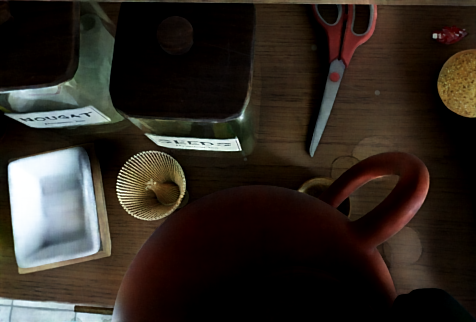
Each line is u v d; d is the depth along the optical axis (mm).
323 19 496
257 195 109
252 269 96
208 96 331
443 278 443
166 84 336
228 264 96
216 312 92
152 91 336
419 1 158
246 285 94
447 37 474
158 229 113
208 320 92
